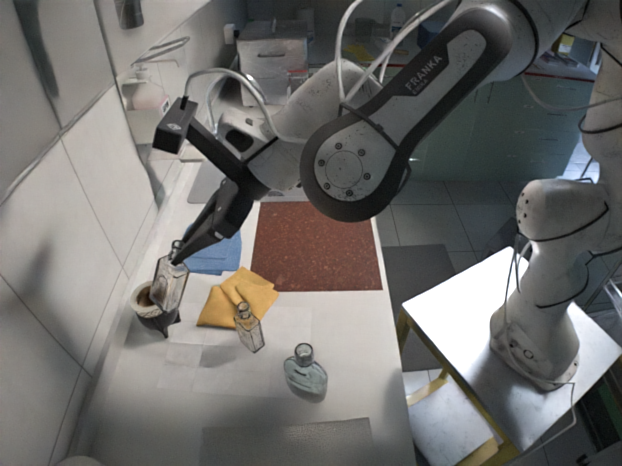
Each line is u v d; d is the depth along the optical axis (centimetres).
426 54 32.1
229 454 57.9
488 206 247.7
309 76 161.5
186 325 78.2
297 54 140.8
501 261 91.1
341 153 32.9
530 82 209.6
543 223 50.6
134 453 57.8
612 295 113.8
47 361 51.4
